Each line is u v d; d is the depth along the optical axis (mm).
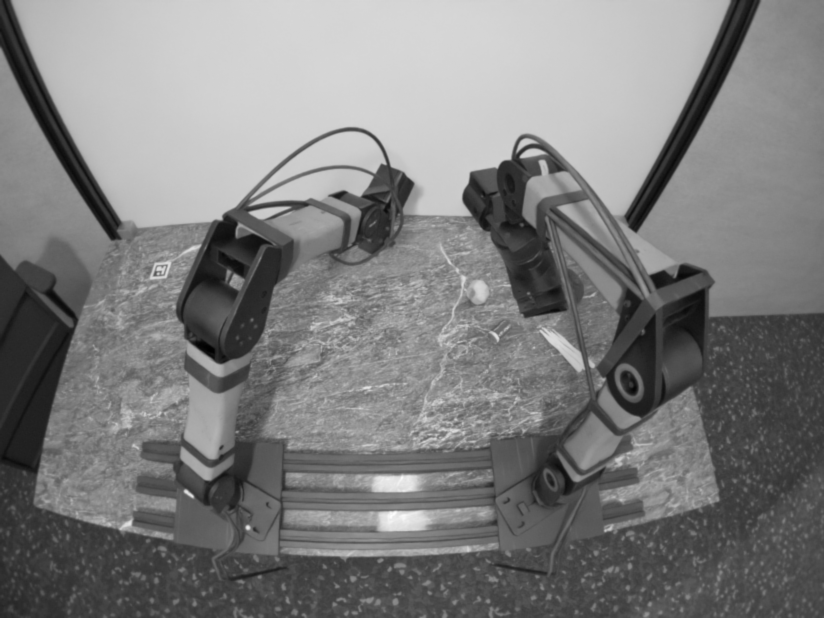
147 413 691
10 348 680
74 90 575
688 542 1237
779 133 826
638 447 689
